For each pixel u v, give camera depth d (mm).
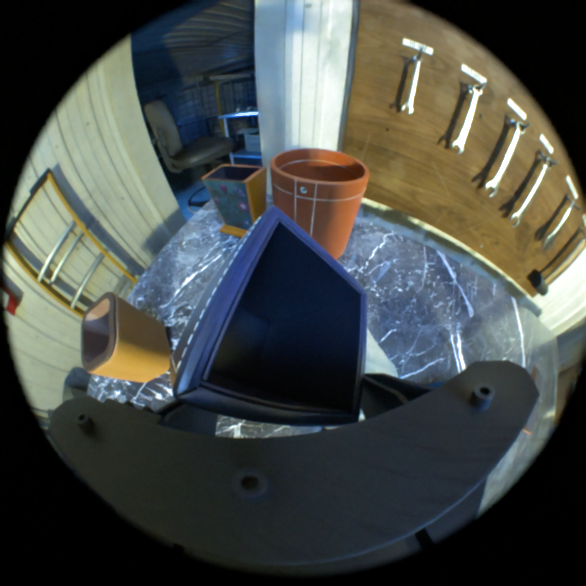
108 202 582
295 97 274
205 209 331
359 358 78
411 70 115
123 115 320
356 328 90
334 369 84
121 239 769
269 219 67
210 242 278
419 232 444
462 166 222
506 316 205
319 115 306
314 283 102
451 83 89
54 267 286
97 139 283
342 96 248
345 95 243
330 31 97
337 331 99
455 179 256
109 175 504
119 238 750
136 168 640
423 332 202
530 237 181
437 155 241
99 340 105
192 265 252
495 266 363
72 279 440
